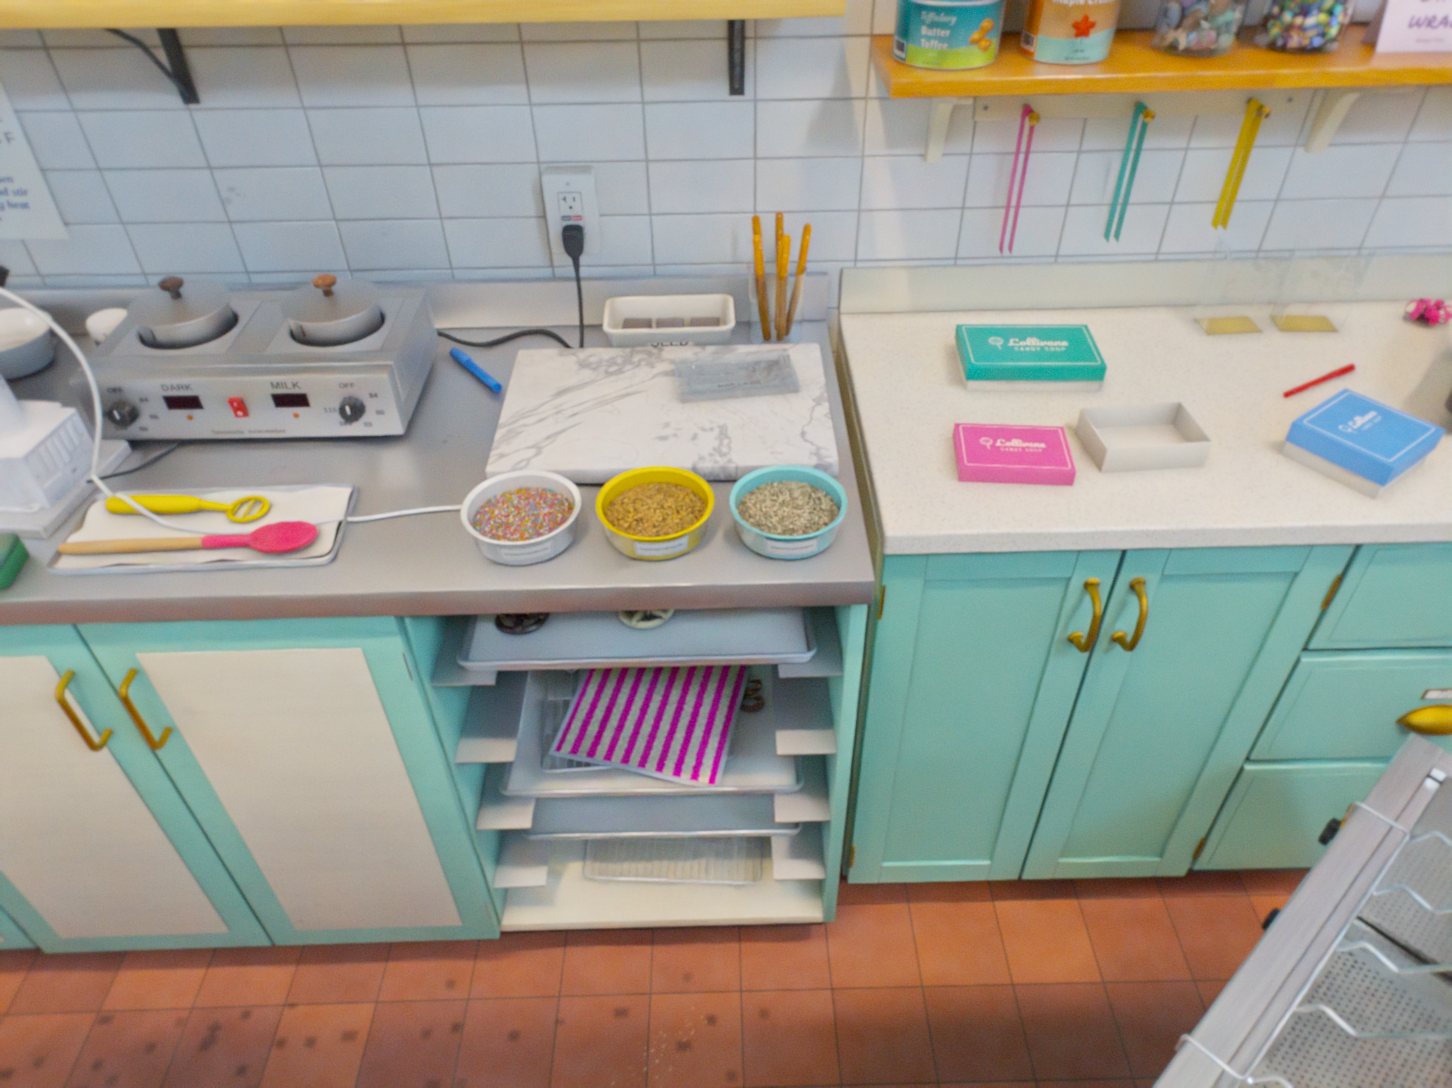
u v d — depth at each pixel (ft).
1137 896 5.950
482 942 5.781
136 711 3.972
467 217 4.901
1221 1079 3.131
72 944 5.343
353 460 4.307
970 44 3.949
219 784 4.460
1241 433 4.377
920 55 4.005
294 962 5.709
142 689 4.058
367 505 4.071
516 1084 5.199
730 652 4.303
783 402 4.442
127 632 3.846
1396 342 4.942
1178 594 4.251
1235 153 4.686
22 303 3.701
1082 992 5.524
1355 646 4.450
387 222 4.903
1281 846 5.475
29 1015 5.510
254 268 5.044
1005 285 5.153
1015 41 4.303
